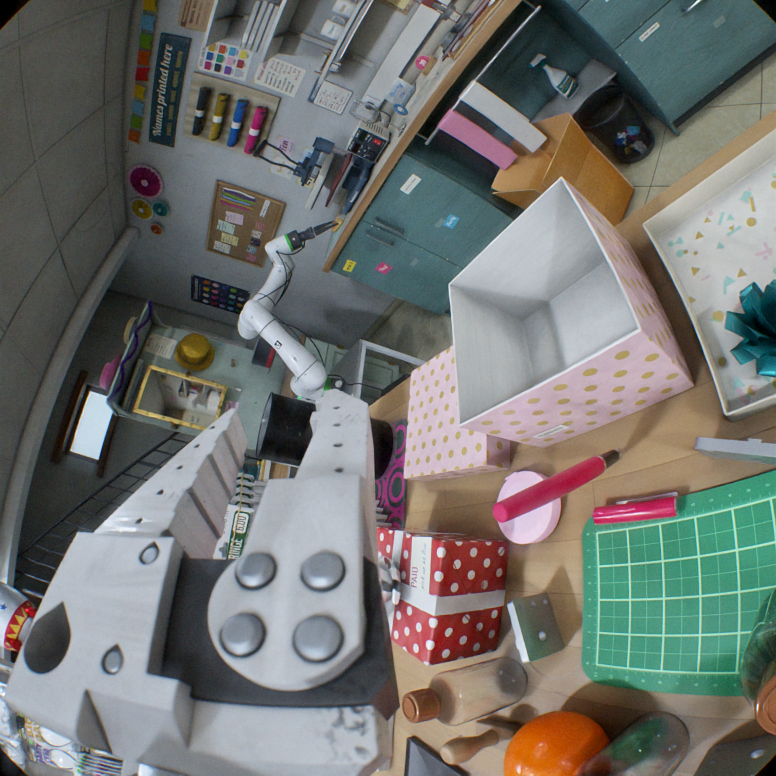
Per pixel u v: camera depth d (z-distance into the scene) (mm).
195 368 2123
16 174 732
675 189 201
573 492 247
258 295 1651
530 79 1195
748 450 111
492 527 315
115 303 2805
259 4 801
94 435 2412
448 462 354
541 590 241
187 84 1236
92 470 2246
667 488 179
